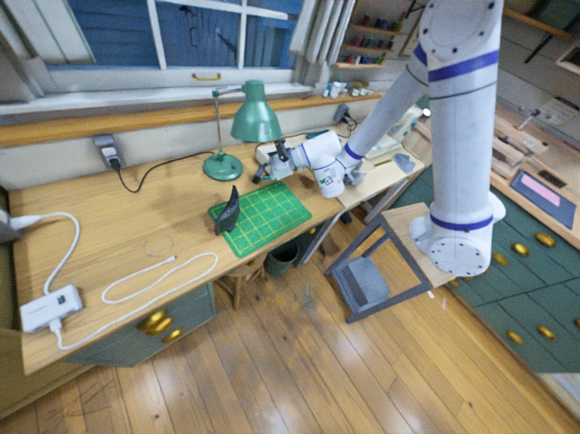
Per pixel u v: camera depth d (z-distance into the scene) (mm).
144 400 967
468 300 1610
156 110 801
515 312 1396
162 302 590
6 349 529
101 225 672
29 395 794
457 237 631
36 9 437
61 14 462
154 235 696
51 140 633
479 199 577
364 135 817
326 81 1228
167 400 986
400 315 1531
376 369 1283
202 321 1094
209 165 913
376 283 1354
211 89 876
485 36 404
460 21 409
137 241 671
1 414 762
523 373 1499
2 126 592
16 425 836
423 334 1489
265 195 916
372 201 1985
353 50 1176
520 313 1376
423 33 448
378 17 1067
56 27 470
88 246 627
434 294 1713
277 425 1028
